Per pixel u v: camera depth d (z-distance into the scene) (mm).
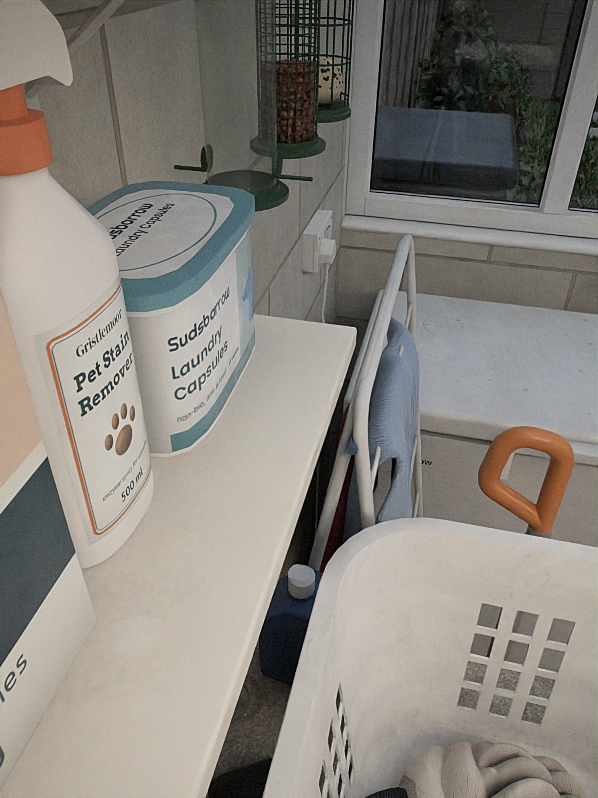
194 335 386
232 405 465
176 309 363
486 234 1715
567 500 1348
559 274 1723
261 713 748
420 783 604
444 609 658
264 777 658
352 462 1021
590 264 1689
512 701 694
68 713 284
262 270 1070
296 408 463
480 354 1470
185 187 485
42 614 270
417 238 1759
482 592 637
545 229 1710
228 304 433
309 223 1368
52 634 280
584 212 1678
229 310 437
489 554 614
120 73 546
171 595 334
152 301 348
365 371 711
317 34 711
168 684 295
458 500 1419
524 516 855
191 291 365
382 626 656
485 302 1672
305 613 689
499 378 1393
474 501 1410
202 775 265
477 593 639
